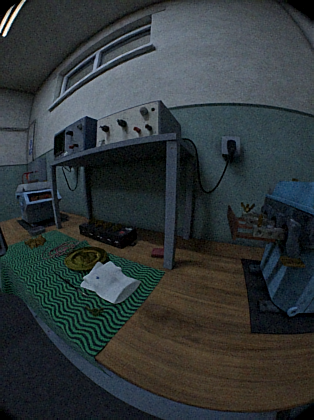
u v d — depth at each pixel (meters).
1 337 0.353
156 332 0.209
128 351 0.166
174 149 0.332
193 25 0.323
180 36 0.389
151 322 0.233
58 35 0.441
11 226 0.707
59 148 0.578
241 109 0.427
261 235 0.214
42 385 0.214
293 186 0.204
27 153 1.547
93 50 0.703
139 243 0.604
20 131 1.327
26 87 1.031
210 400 0.069
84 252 0.484
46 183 0.805
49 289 0.281
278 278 0.215
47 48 0.551
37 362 0.340
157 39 0.445
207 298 0.291
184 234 0.644
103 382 0.363
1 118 0.966
